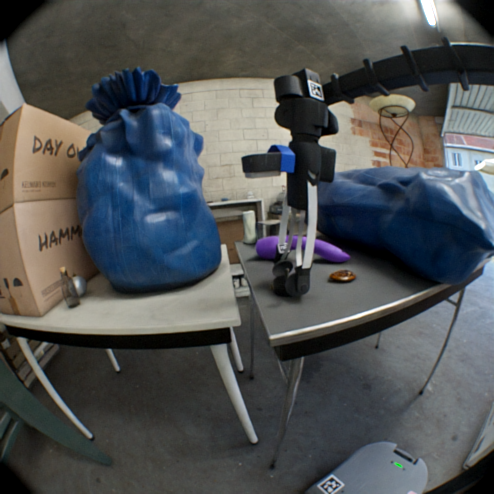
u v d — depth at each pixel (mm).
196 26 754
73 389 712
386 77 156
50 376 731
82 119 1435
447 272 227
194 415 725
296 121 237
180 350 1204
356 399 708
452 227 207
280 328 245
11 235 238
